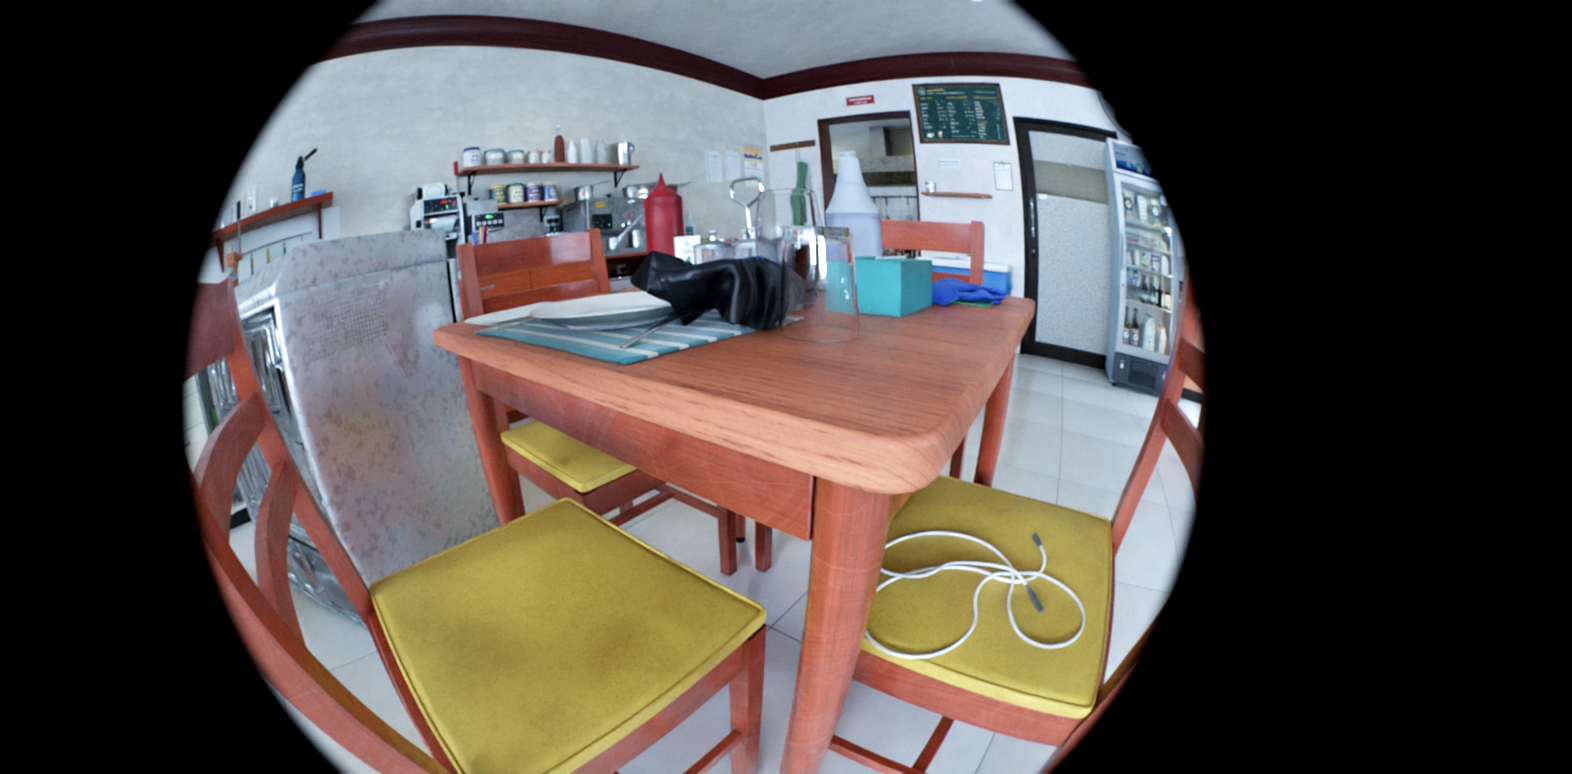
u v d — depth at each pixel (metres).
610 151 3.032
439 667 0.378
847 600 0.259
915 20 2.171
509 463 1.058
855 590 0.257
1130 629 0.625
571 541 0.613
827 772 0.598
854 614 0.264
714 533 1.382
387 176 1.965
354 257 0.774
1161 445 0.386
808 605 0.289
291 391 0.625
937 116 2.996
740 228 4.217
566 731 0.323
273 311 0.607
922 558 0.516
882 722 0.683
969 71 2.583
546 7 2.047
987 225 3.069
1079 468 1.424
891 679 0.409
